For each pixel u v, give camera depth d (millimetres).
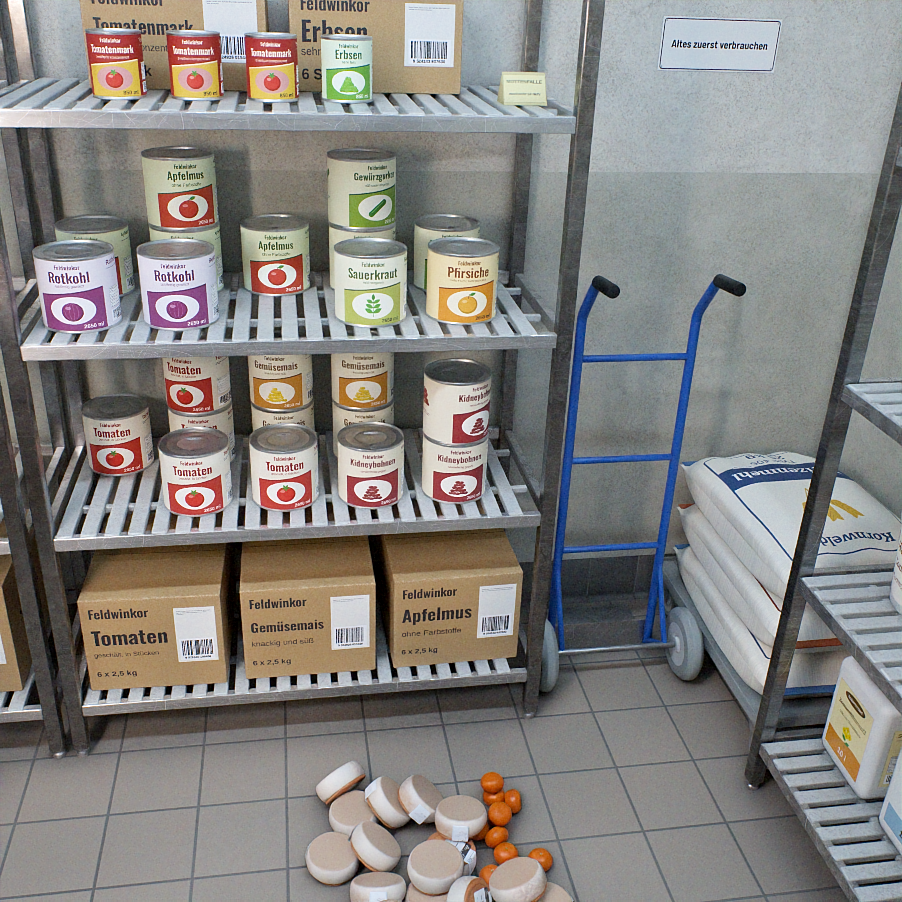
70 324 1952
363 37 1930
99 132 2218
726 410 2808
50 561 2114
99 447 2321
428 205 2409
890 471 2571
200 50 1828
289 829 2192
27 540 2100
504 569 2408
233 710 2533
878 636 1878
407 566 2405
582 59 1823
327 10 1990
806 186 2542
